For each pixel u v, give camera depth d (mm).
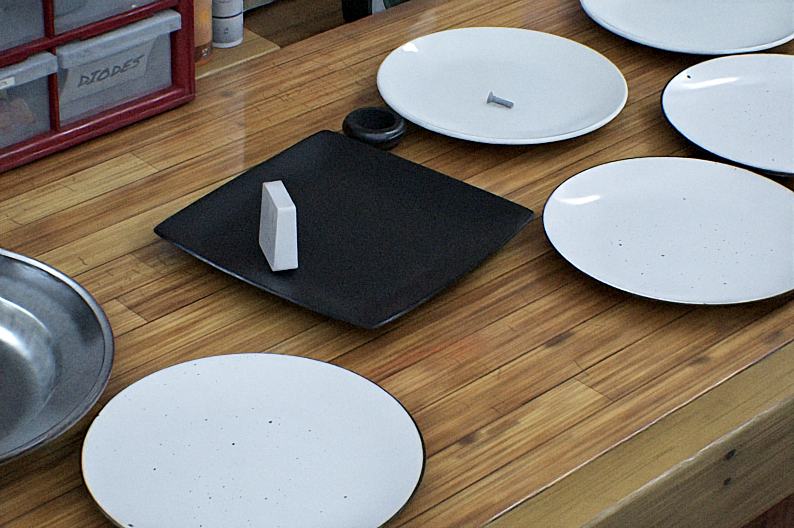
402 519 1201
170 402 1272
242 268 1401
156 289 1401
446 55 1696
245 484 1212
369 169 1527
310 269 1414
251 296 1398
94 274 1414
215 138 1585
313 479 1218
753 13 1793
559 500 1221
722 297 1397
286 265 1402
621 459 1257
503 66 1690
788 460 1352
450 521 1201
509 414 1292
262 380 1294
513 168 1561
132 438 1241
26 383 1296
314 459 1234
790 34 1730
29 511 1196
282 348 1346
